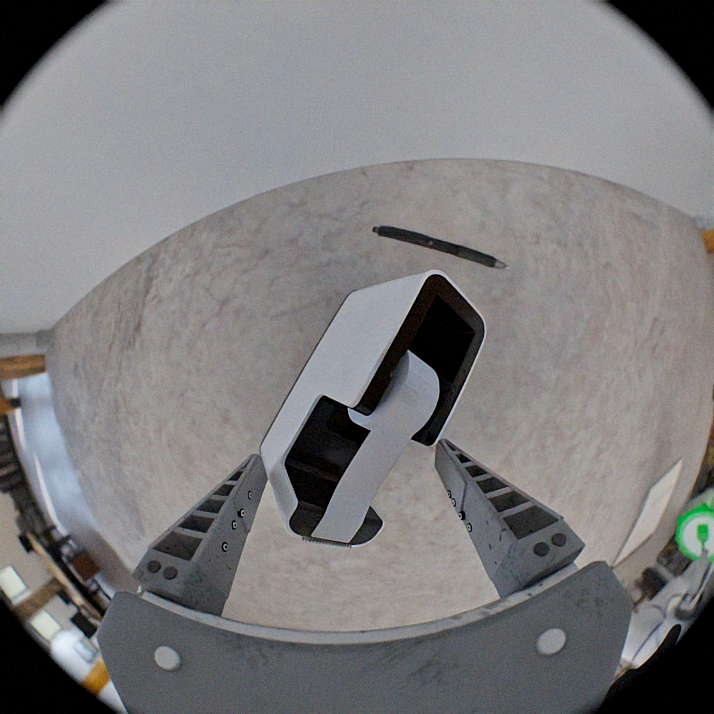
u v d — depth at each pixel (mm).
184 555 51
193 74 61
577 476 227
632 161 124
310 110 130
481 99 119
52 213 82
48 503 1418
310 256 231
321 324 234
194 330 242
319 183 225
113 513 281
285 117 131
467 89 110
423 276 92
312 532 81
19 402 1294
